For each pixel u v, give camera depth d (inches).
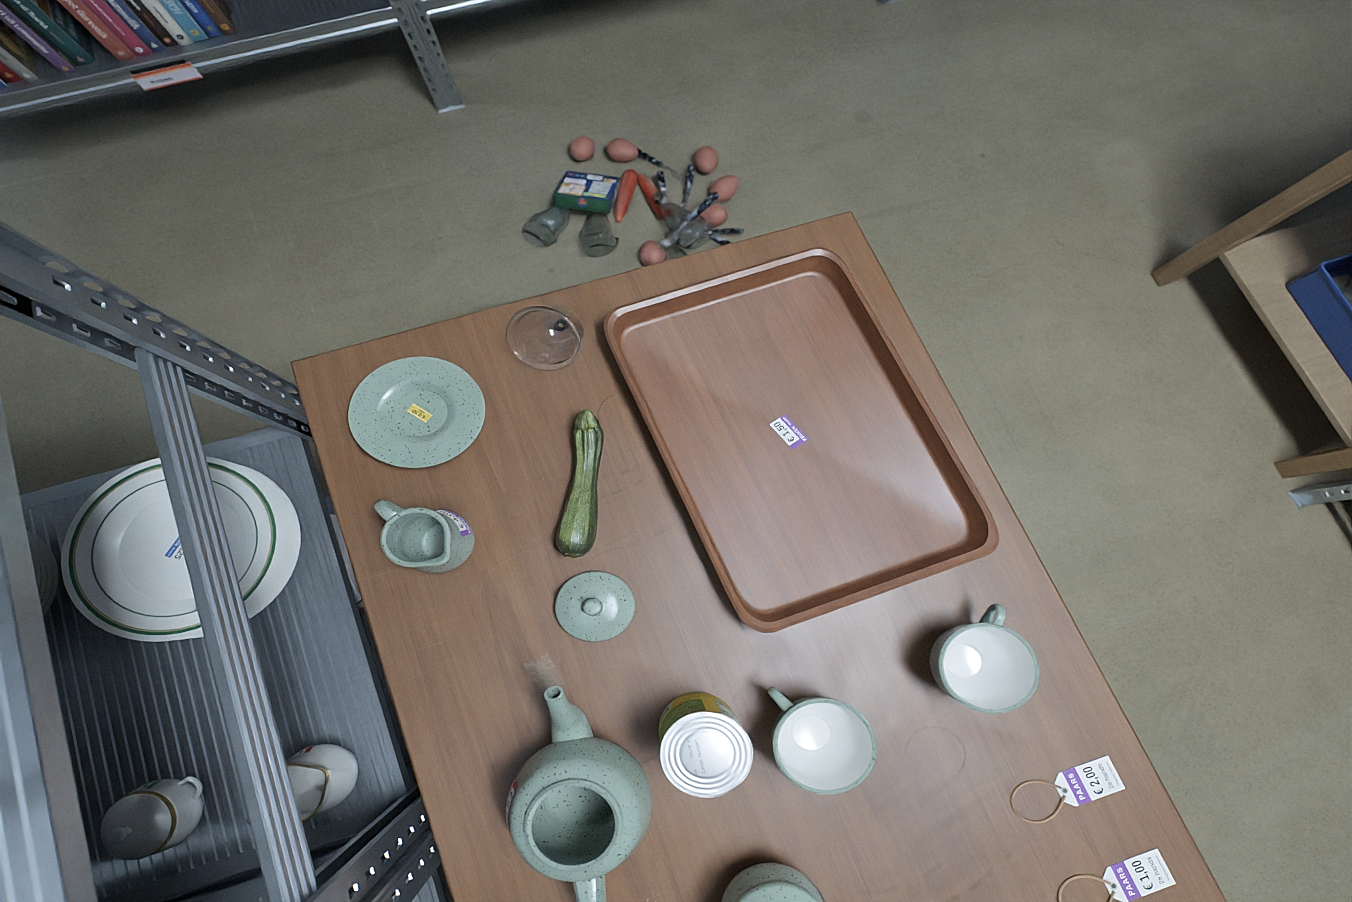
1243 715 53.84
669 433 28.15
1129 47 69.88
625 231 63.74
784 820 24.84
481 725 25.49
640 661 26.15
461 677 25.91
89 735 31.39
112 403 58.82
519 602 26.63
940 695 26.00
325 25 54.63
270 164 64.94
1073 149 66.73
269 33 54.00
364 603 26.55
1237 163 66.60
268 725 21.49
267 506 31.65
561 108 67.01
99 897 29.69
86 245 62.53
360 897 21.60
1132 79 68.90
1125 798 25.19
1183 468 58.83
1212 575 56.56
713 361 28.98
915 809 25.00
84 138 65.33
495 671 25.98
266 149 65.34
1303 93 68.78
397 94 67.12
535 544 27.21
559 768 21.64
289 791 21.12
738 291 29.68
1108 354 61.38
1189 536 57.35
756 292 29.81
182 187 64.18
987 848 24.71
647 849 24.53
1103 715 25.91
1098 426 59.67
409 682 25.83
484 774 25.07
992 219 64.65
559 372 29.04
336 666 32.31
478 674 25.94
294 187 64.36
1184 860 24.70
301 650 32.39
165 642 32.40
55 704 15.89
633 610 26.04
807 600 26.46
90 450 57.76
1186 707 53.93
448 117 66.55
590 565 27.03
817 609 25.35
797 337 29.31
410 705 25.63
